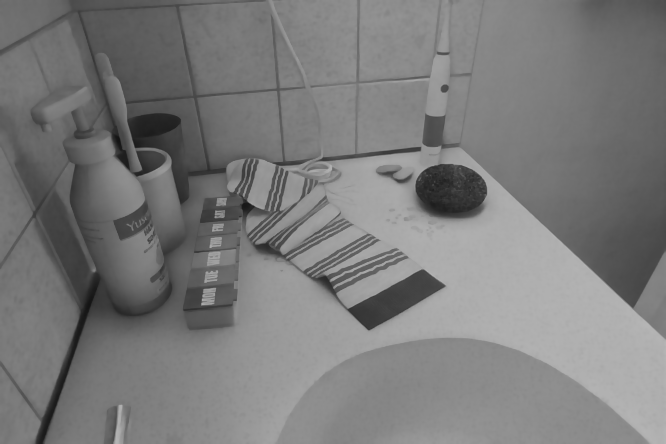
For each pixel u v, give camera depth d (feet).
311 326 1.239
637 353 1.134
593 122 2.310
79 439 0.979
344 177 1.954
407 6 1.776
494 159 2.322
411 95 2.001
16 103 1.069
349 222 1.652
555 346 1.159
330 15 1.740
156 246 1.242
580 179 2.521
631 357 1.124
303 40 1.774
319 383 1.119
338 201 1.788
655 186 2.672
